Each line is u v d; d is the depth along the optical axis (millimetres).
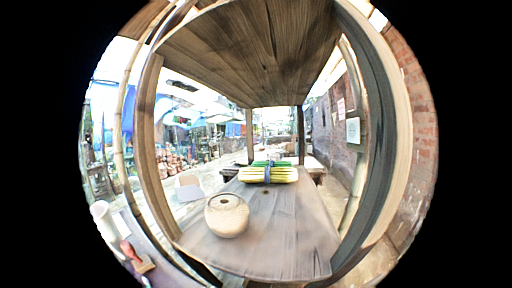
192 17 54
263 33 111
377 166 54
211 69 201
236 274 83
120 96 128
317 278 58
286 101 515
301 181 397
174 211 1183
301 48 141
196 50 125
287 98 466
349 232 71
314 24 76
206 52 139
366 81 55
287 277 73
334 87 1923
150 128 115
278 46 143
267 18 79
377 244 304
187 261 121
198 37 96
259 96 436
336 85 1807
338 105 1911
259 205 271
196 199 1625
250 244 145
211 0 100
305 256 105
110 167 712
